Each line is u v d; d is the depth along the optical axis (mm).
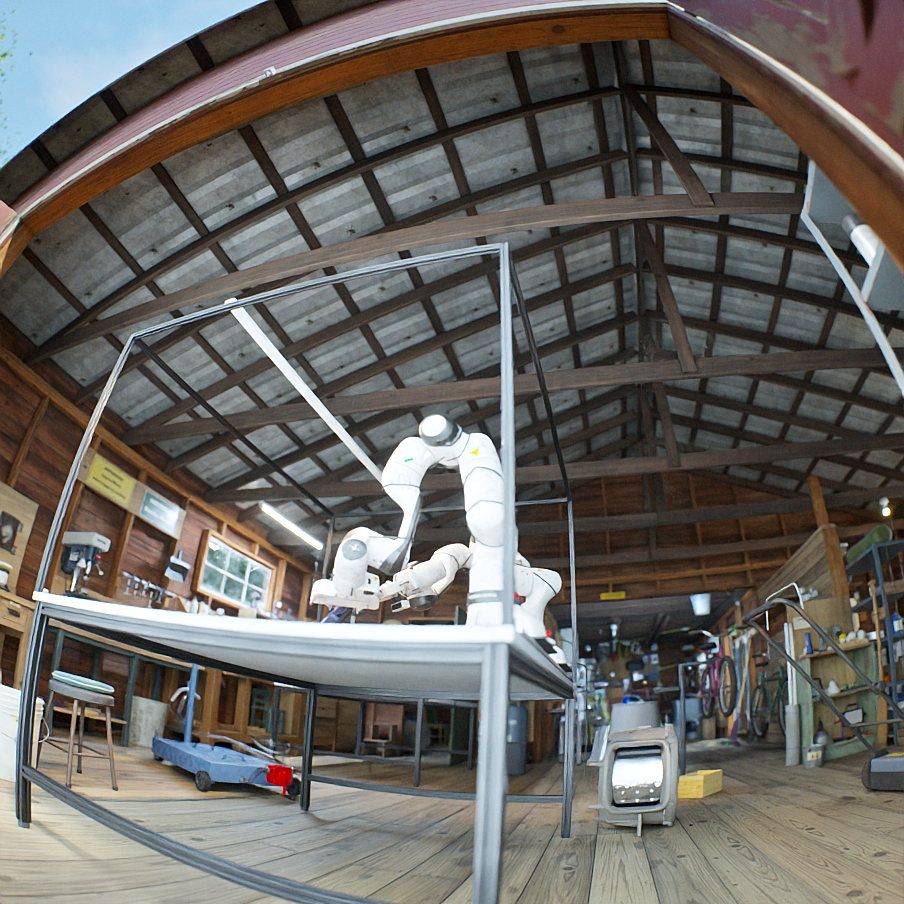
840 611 3460
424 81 2569
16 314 2761
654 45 2459
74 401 3450
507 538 887
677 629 9526
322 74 1171
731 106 2619
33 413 3047
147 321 3335
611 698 8848
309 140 2708
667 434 4059
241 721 3975
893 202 418
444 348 4574
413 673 1424
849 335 3861
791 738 2957
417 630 837
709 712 3715
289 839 1504
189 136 1315
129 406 3872
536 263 4109
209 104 1222
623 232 4066
